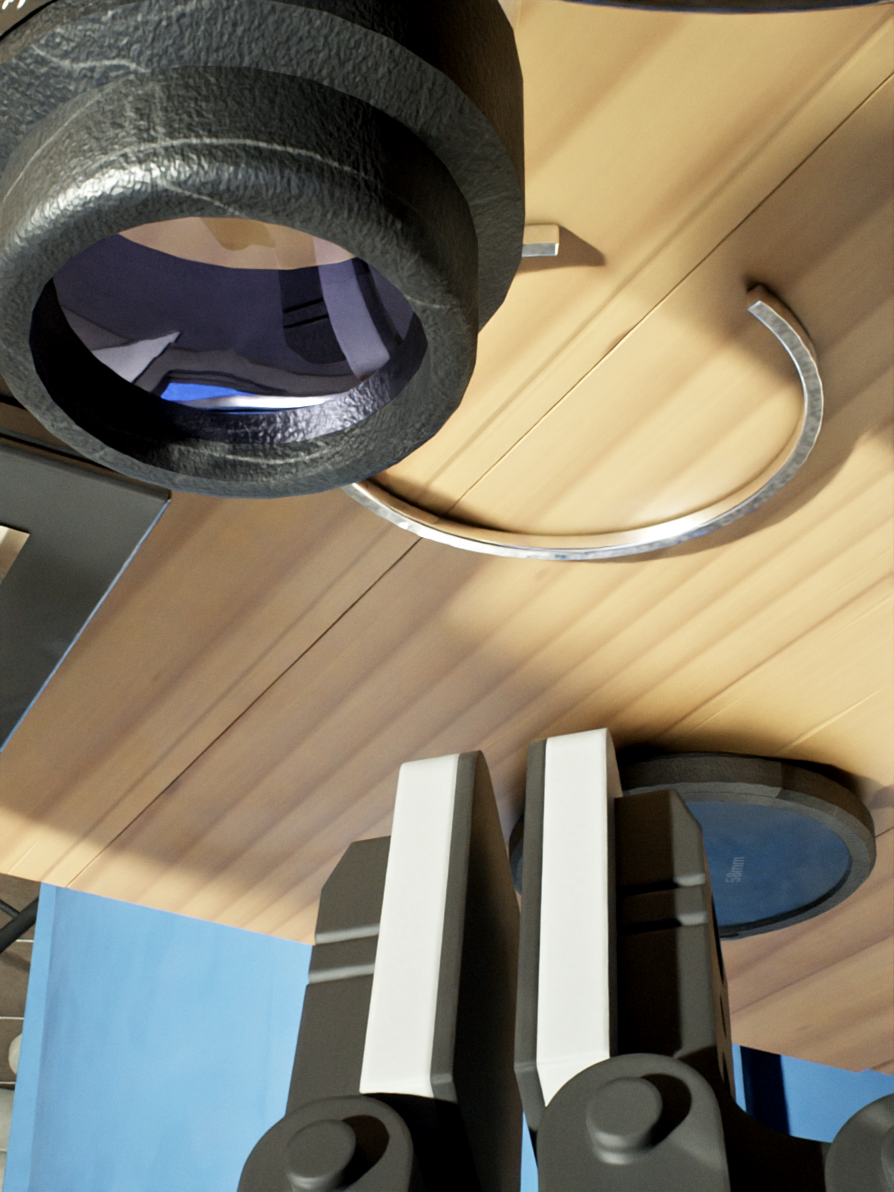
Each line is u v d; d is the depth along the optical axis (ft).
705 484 0.796
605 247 0.676
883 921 1.183
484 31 0.455
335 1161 0.418
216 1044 2.244
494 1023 0.506
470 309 0.453
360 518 0.820
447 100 0.438
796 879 1.066
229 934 2.289
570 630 0.896
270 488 0.507
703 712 0.961
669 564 0.847
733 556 0.842
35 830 1.085
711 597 0.870
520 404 0.752
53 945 2.772
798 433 0.756
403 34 0.429
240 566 0.852
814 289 0.694
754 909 1.102
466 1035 0.466
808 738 0.983
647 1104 0.409
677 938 0.479
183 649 0.914
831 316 0.706
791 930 1.197
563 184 0.650
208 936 2.315
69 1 0.426
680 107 0.620
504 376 0.738
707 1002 0.460
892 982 1.270
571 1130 0.415
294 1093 0.470
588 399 0.749
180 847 1.102
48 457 0.686
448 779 0.529
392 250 0.430
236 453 0.508
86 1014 2.497
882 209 0.659
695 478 0.793
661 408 0.753
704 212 0.661
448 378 0.468
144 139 0.417
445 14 0.441
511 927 0.555
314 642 0.908
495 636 0.901
